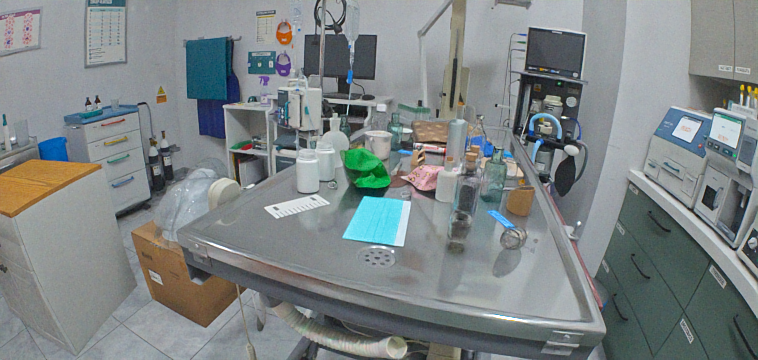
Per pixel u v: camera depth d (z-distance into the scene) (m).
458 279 0.418
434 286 0.402
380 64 2.327
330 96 2.042
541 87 1.585
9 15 1.050
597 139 1.486
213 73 2.524
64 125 1.779
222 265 0.450
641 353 0.890
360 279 0.409
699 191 0.819
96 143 1.864
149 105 2.716
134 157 2.237
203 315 1.362
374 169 0.746
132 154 2.213
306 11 2.352
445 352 1.027
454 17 1.501
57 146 1.580
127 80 2.401
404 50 2.240
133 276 1.531
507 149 1.149
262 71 2.627
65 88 1.798
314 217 0.566
